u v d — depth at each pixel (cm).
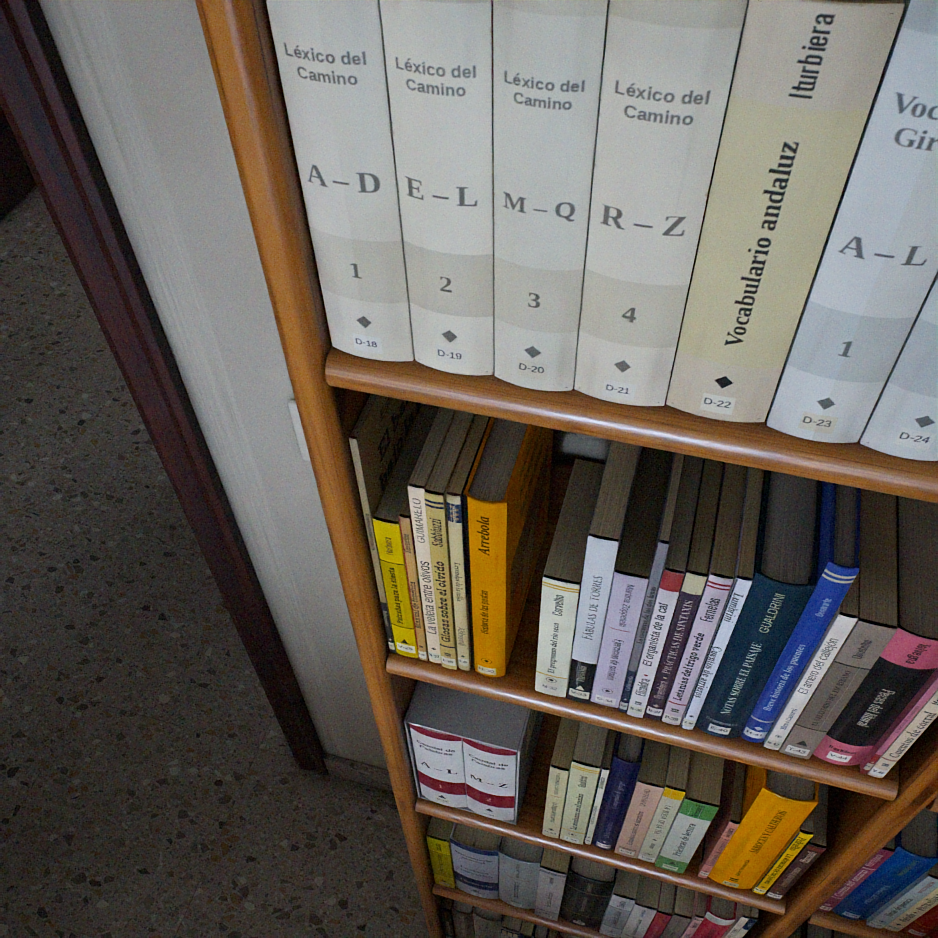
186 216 78.2
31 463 232.3
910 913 86.2
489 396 46.5
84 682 193.3
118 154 75.0
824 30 29.8
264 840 171.8
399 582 65.4
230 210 76.2
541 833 98.0
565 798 91.5
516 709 85.5
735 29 30.8
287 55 35.9
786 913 93.4
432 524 58.2
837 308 37.6
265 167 38.9
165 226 79.8
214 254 80.7
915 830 77.7
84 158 74.4
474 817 99.3
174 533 217.3
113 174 76.8
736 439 44.1
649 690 66.8
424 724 84.8
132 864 169.7
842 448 43.2
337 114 37.0
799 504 56.6
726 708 65.6
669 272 38.7
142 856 170.5
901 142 31.7
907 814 68.0
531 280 40.8
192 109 69.5
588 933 122.5
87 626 201.9
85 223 80.4
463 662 72.4
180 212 78.0
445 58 34.0
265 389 93.4
